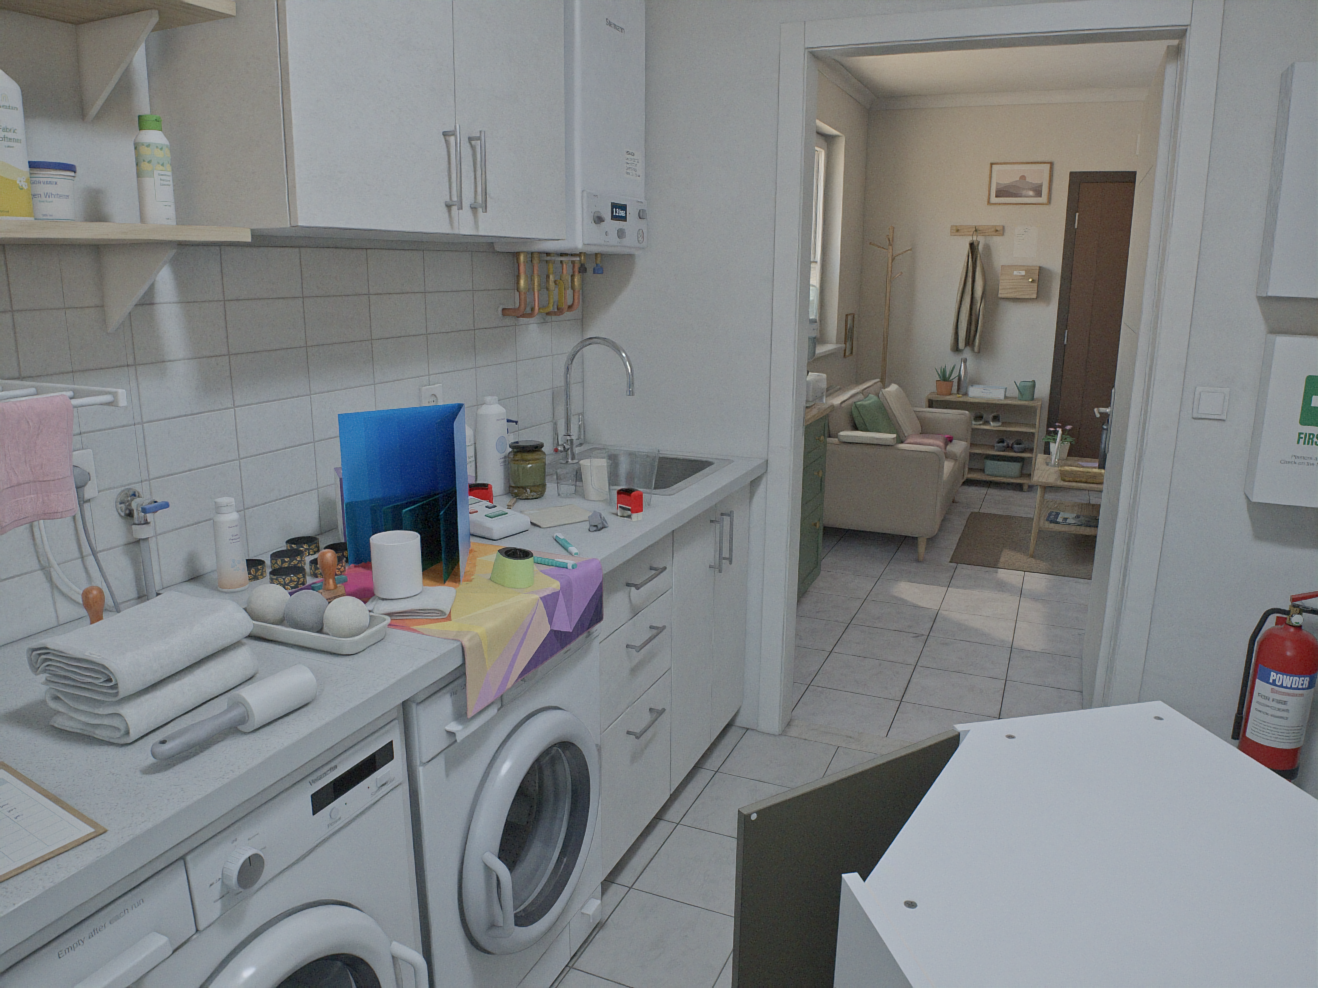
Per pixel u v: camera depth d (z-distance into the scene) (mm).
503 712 1612
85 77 1382
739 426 2825
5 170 1146
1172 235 2243
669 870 2302
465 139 1797
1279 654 2211
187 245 1602
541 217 2083
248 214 1467
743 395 2799
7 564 1364
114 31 1338
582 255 2501
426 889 1460
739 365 2783
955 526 5459
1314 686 2219
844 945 1027
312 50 1414
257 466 1804
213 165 1475
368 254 2028
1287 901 965
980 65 5279
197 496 1679
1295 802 1154
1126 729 1355
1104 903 972
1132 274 2954
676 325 2837
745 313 2741
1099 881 1009
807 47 2495
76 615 1478
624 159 2512
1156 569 2424
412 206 1676
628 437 2985
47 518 1066
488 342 2490
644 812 2310
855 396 5226
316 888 1213
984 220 6306
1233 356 2255
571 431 2697
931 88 5995
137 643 1116
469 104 1796
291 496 1895
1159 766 1250
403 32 1599
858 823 1270
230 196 1474
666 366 2879
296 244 1843
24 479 1037
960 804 1165
